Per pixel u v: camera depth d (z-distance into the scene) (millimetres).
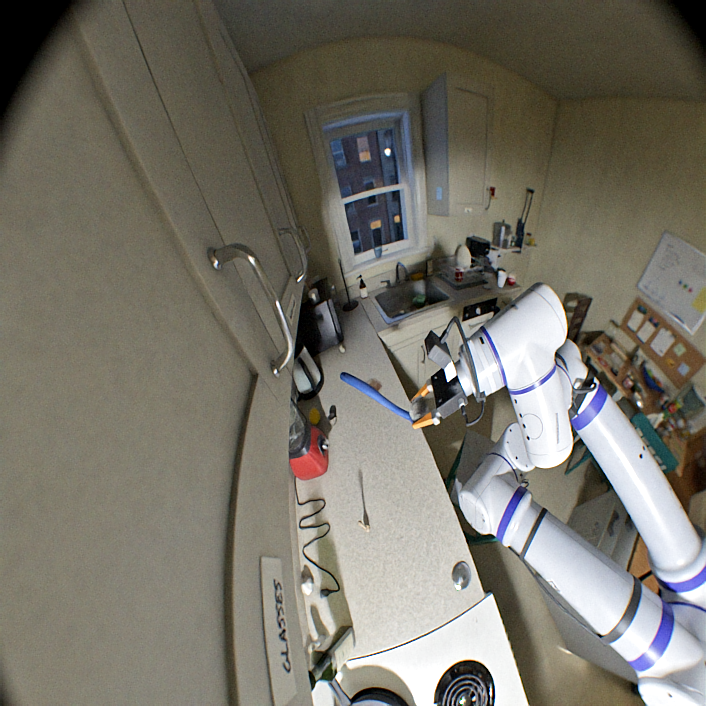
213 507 76
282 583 102
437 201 925
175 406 63
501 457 470
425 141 700
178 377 67
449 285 1235
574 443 1117
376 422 744
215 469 86
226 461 98
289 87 353
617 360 642
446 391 306
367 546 517
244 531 89
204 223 83
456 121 485
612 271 582
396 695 273
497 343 218
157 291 51
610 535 376
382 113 573
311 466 615
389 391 811
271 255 275
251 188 199
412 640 354
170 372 61
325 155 678
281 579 103
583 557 171
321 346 1058
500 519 373
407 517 535
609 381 889
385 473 628
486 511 408
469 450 770
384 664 326
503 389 1674
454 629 335
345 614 419
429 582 422
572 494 937
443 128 536
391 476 617
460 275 1150
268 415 164
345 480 649
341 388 894
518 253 1447
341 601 441
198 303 88
